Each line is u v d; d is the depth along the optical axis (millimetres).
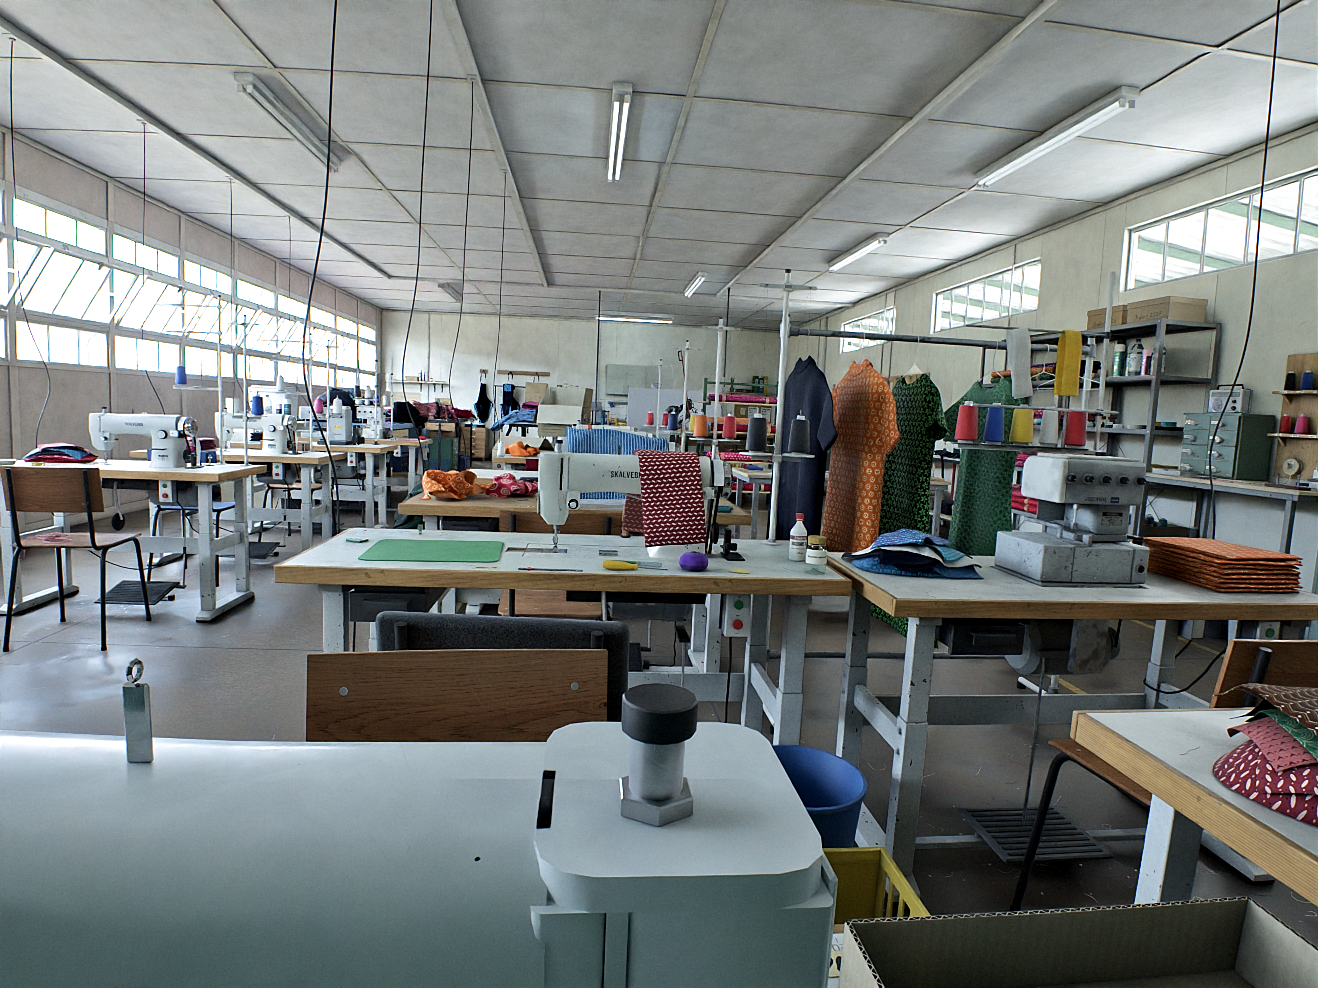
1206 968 490
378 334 14658
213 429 8240
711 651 2956
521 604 2520
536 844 192
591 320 15160
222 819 195
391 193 6511
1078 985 479
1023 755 2515
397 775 225
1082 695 2177
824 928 187
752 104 4310
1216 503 4677
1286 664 1192
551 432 8338
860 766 2398
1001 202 5946
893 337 2717
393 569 1654
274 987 174
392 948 177
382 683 957
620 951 183
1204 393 4799
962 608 1596
